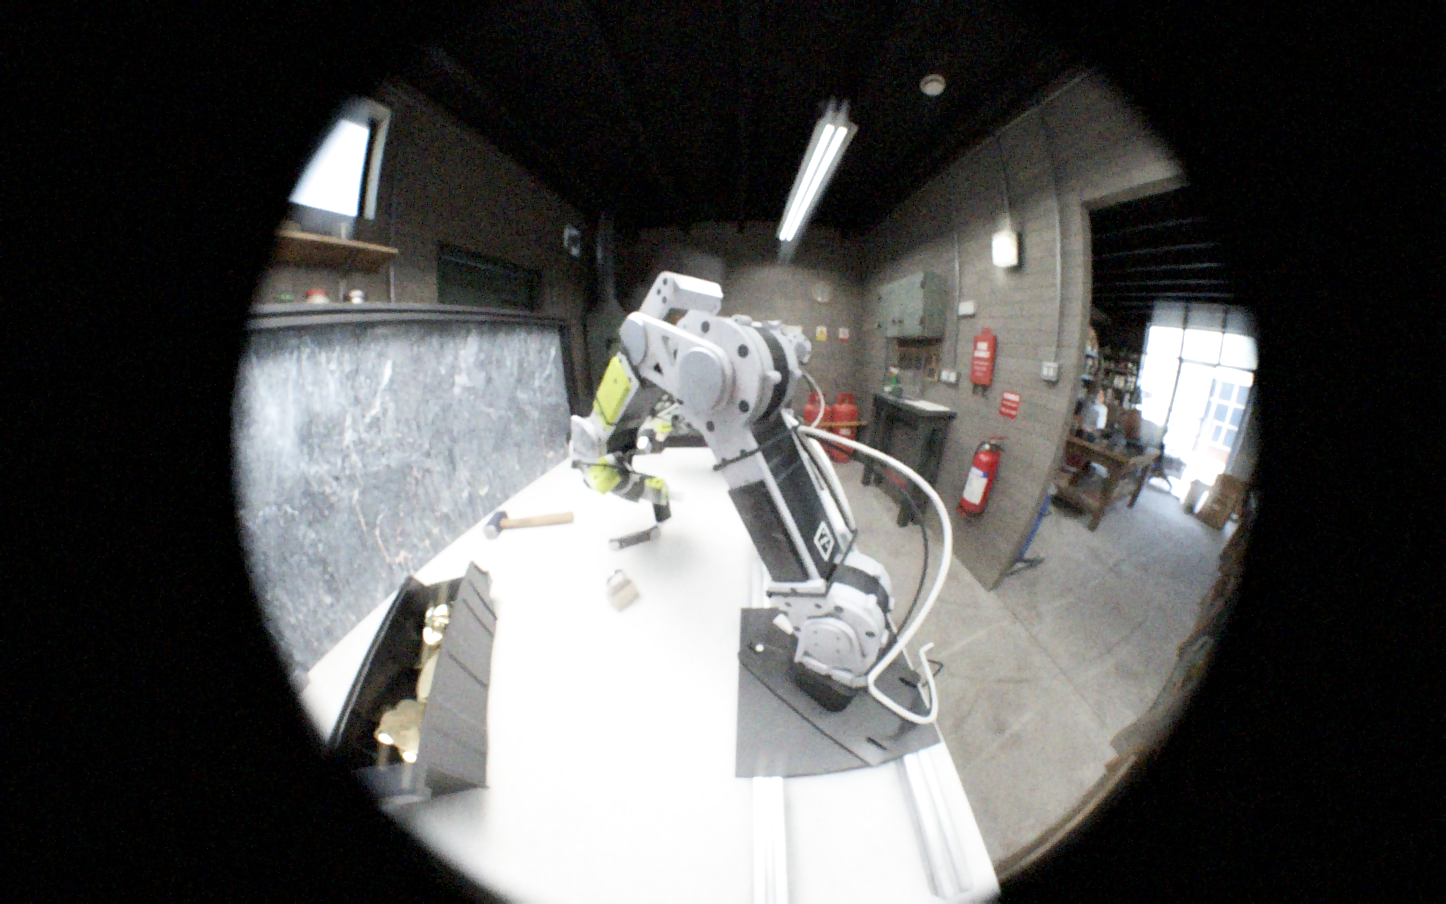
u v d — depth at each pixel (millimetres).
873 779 136
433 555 369
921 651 239
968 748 423
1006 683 588
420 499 358
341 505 169
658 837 88
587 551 498
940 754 140
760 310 2675
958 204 1032
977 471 1134
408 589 194
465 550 424
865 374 2797
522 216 1074
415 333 326
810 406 2815
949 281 1328
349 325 166
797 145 1138
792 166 1373
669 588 425
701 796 133
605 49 324
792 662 223
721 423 180
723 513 659
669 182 1408
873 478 2592
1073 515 1466
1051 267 623
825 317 2713
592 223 1923
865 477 2419
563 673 245
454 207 599
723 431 181
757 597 379
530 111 527
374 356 235
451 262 757
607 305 2041
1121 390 2311
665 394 289
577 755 150
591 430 300
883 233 1960
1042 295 714
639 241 2335
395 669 109
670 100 732
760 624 325
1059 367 695
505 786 88
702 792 138
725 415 175
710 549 530
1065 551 1139
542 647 273
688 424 614
